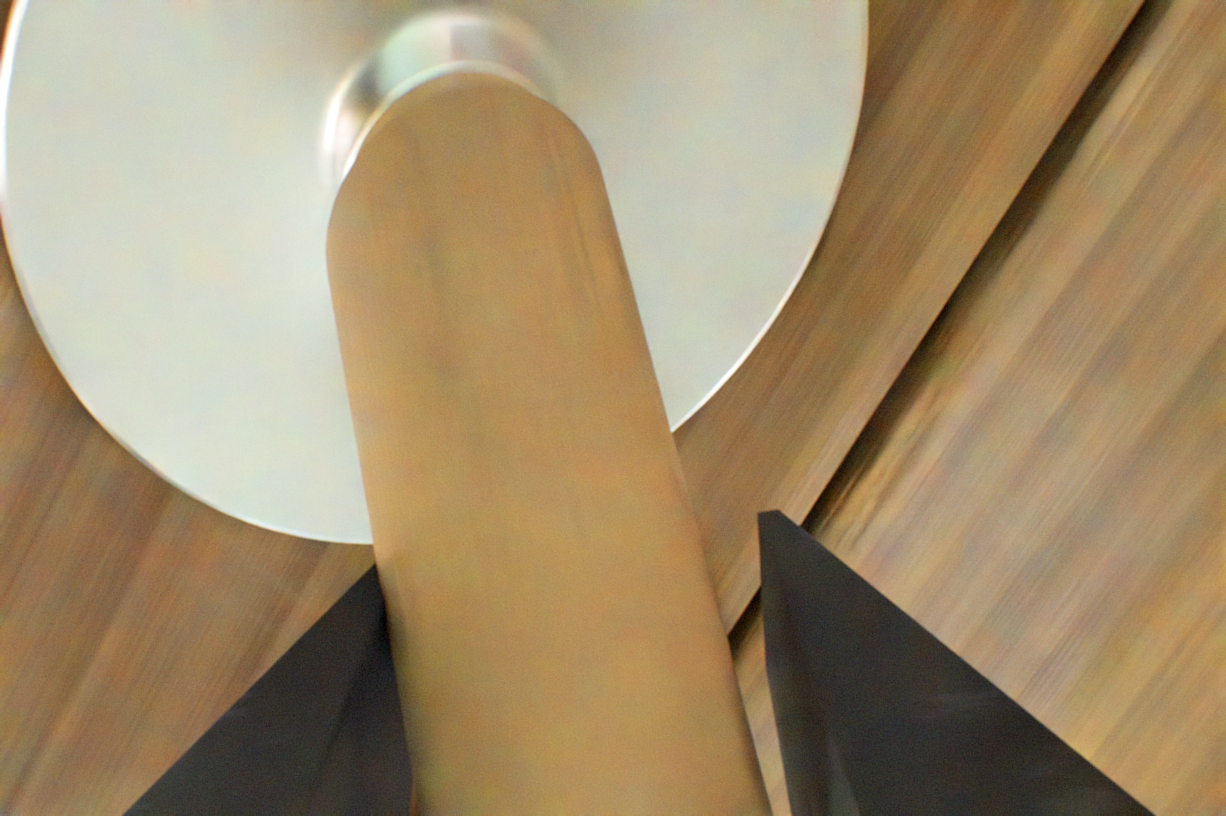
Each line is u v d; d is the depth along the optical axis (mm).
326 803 167
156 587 241
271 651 249
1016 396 252
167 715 250
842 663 170
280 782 165
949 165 235
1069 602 269
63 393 227
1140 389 255
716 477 249
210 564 241
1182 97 237
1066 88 233
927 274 241
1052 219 242
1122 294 248
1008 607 267
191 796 165
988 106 233
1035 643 271
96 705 248
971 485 257
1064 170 240
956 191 237
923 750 159
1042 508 261
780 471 251
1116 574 268
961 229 239
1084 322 249
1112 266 246
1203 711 283
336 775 170
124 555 239
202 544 240
